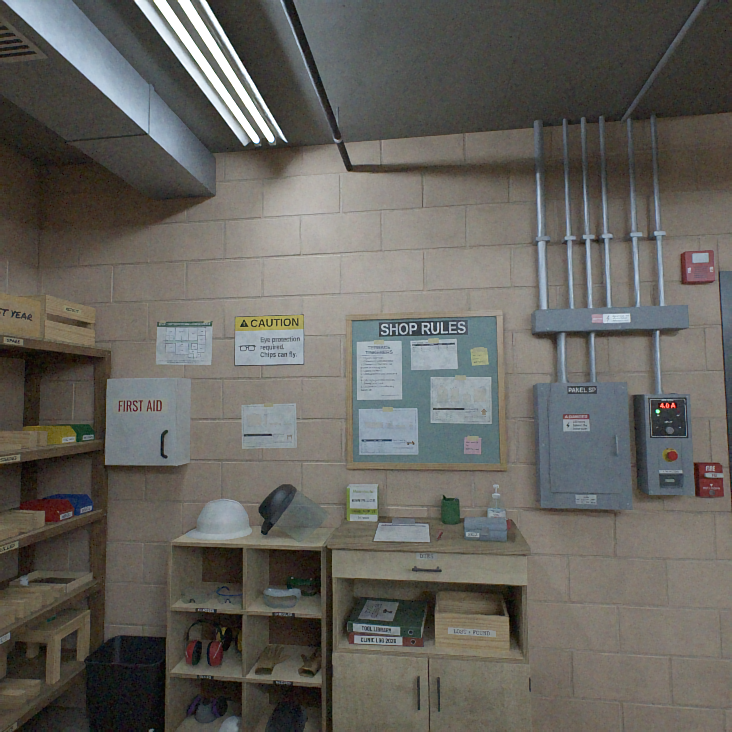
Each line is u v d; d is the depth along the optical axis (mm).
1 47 1476
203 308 2545
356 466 2366
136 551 2511
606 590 2200
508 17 1687
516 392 2306
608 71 1971
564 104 2190
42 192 2716
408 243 2420
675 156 2276
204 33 1644
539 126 2305
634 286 2221
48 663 2192
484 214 2379
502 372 2302
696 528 2166
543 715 2203
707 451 2180
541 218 2277
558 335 2240
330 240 2475
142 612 2486
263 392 2473
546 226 2336
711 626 2134
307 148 2523
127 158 2169
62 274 2668
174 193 2539
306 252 2489
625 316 2164
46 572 2464
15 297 2028
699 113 2269
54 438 2229
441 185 2416
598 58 1895
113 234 2641
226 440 2483
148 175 2334
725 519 2153
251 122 2235
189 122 2307
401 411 2360
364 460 2371
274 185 2534
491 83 2040
